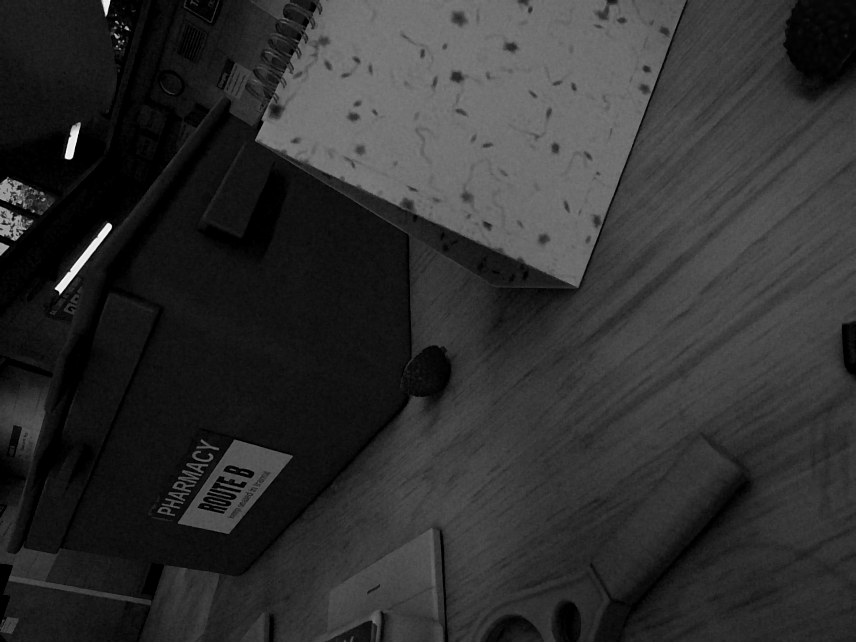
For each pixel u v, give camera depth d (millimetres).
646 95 279
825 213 171
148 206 334
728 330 185
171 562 524
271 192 442
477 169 261
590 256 269
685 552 165
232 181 395
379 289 444
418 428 355
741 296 186
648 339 215
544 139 268
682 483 160
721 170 218
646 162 262
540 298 294
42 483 419
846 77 184
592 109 273
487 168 262
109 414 357
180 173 379
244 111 6506
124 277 297
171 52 6013
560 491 222
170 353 330
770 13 230
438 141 259
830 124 182
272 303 353
